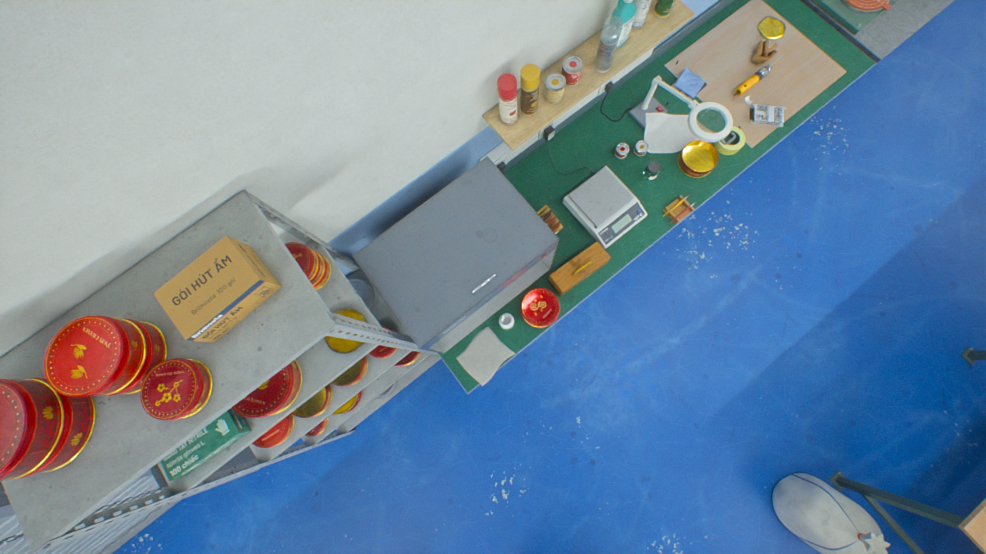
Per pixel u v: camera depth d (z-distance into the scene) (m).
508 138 1.559
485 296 1.489
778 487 2.441
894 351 2.652
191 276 0.967
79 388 0.892
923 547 2.404
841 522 2.118
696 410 2.624
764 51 2.164
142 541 2.593
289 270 1.055
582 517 2.516
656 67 2.213
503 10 1.221
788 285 2.775
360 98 1.135
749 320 2.735
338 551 2.532
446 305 1.488
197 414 0.984
